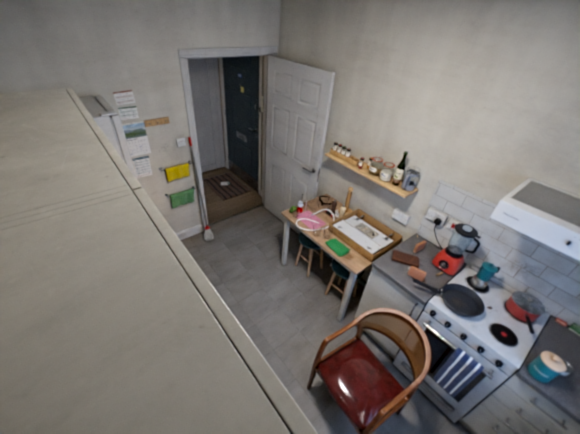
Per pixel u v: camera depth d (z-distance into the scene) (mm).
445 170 2135
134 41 2282
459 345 1847
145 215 472
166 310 334
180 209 3356
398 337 2077
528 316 1786
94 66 2207
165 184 3076
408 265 2185
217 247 3507
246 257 3404
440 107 2017
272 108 3293
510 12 1574
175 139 2894
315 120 2850
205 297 354
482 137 1877
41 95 932
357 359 2034
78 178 548
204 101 4329
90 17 2054
